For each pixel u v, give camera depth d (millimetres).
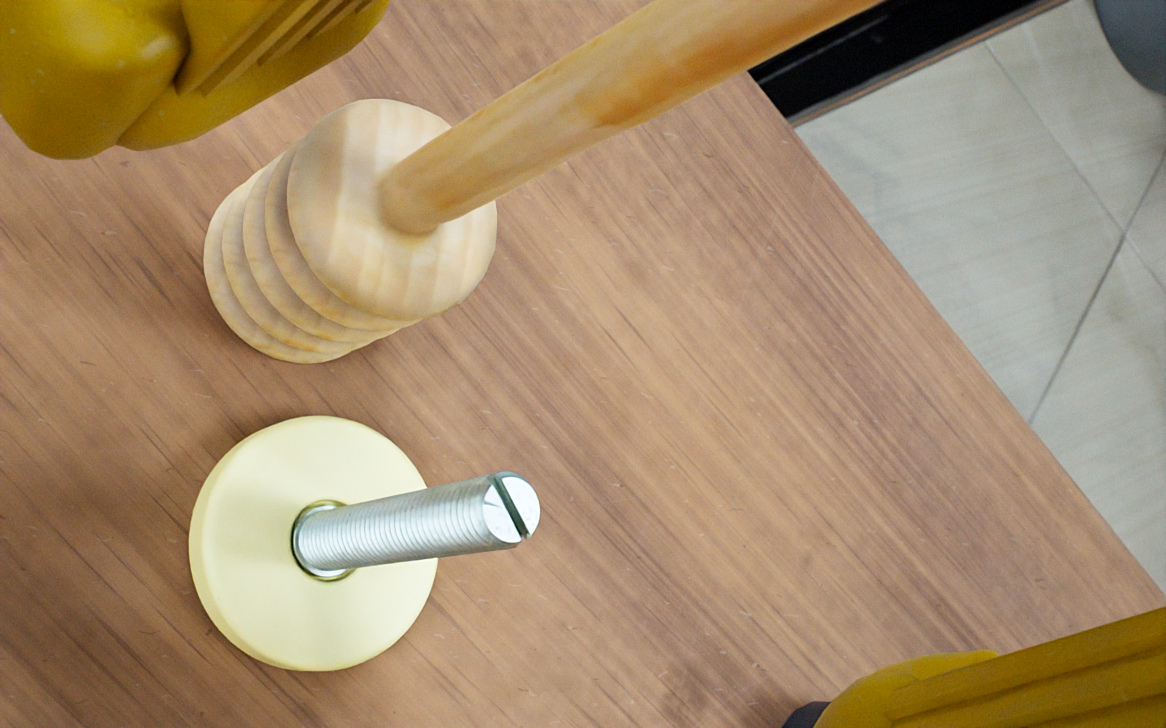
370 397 144
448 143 108
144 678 127
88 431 128
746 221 179
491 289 155
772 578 171
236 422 136
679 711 160
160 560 129
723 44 82
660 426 165
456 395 150
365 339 131
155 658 127
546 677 150
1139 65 1567
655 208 171
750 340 176
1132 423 1473
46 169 130
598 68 91
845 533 179
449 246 122
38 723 121
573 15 169
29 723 120
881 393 188
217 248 135
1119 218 1525
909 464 188
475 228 124
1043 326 1416
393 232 119
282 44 90
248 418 137
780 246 182
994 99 1436
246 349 138
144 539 129
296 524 133
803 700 170
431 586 139
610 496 159
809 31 79
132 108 86
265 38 83
